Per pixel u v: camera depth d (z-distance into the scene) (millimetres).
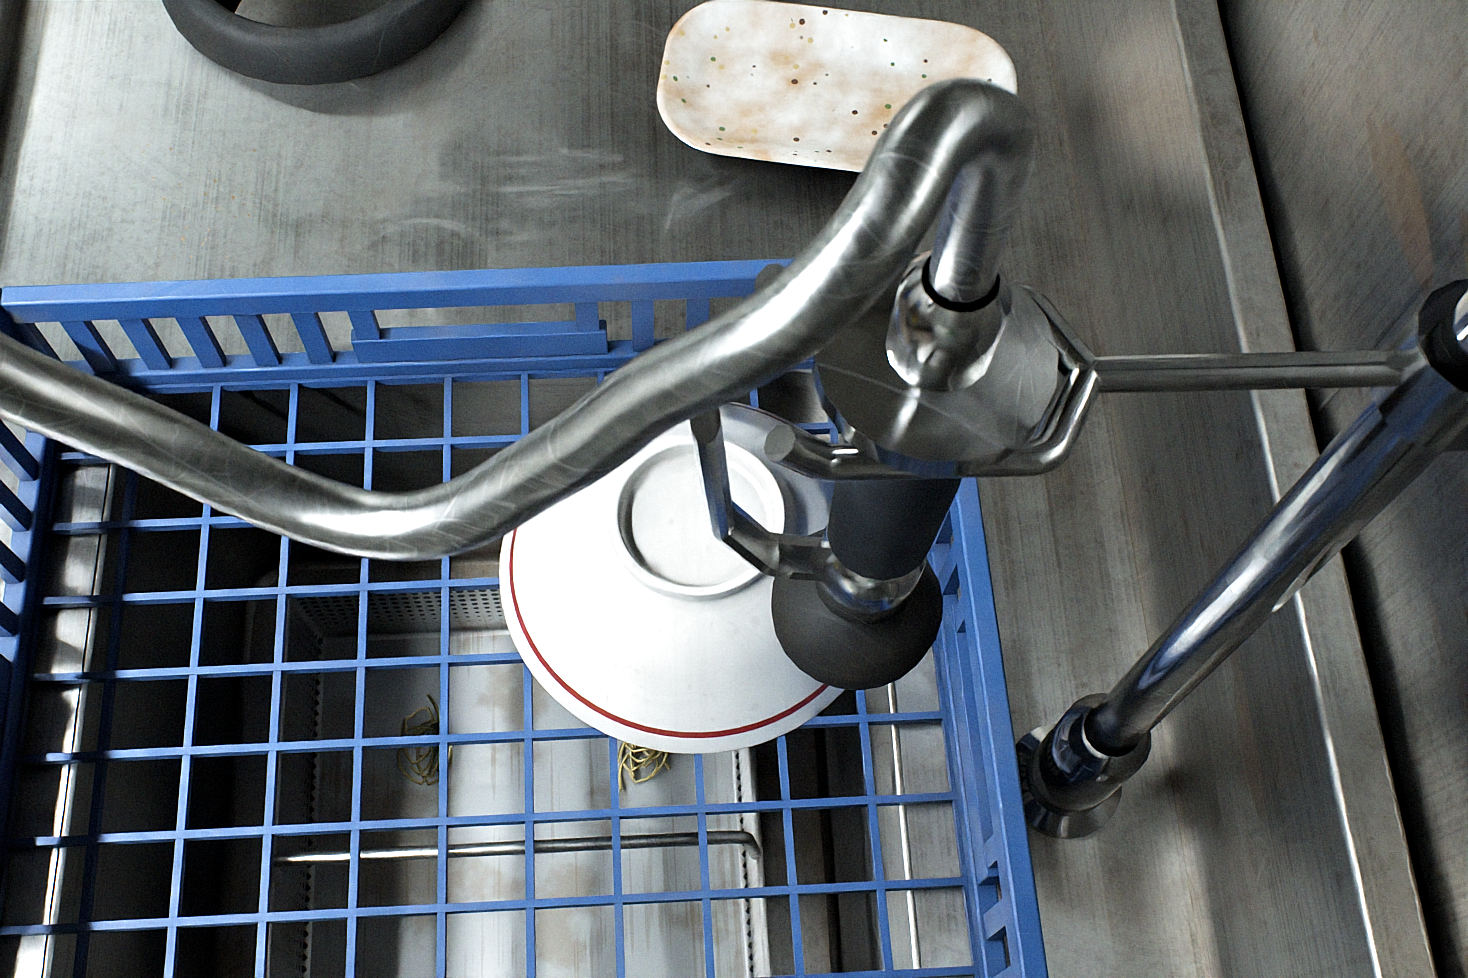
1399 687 612
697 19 974
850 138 953
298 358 866
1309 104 679
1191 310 749
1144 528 830
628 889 1016
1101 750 700
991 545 851
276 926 936
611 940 1003
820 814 1043
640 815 776
